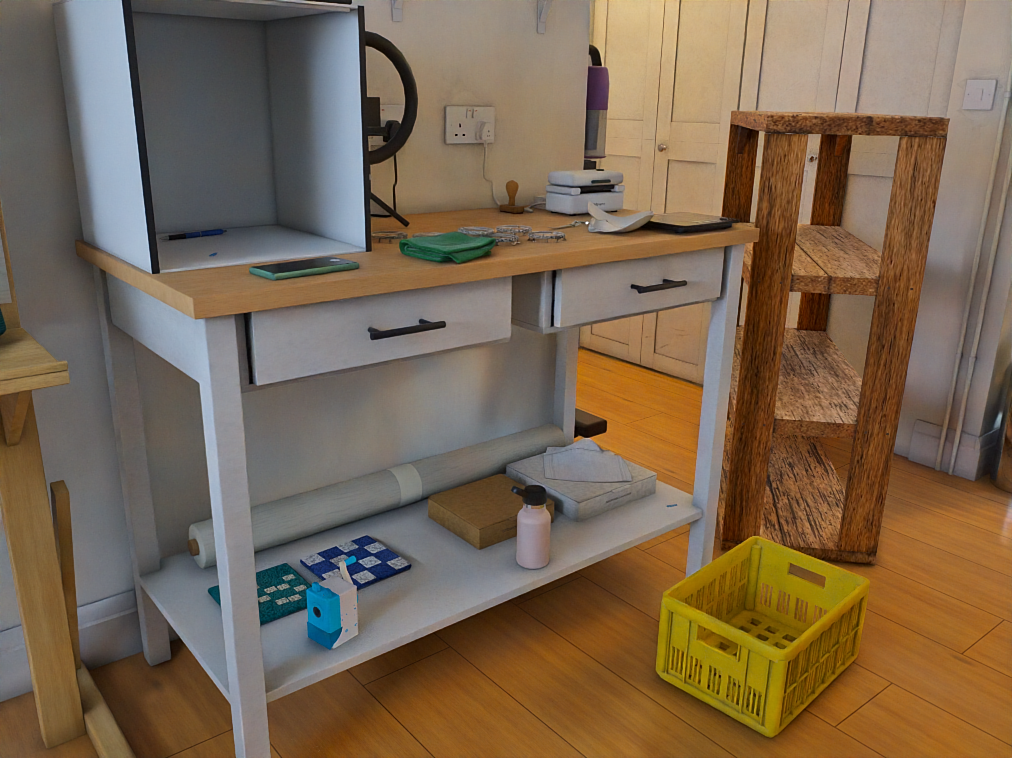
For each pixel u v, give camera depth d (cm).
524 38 214.0
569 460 222.3
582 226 188.8
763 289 212.7
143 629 182.9
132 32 120.5
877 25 287.3
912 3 277.4
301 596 168.6
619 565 228.2
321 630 154.8
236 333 125.5
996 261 267.9
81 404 169.9
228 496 128.6
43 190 156.3
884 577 224.7
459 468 214.9
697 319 369.0
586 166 243.2
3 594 169.7
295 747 162.3
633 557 232.3
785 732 168.5
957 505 266.3
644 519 205.4
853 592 180.0
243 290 120.7
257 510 185.9
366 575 176.3
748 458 226.5
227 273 132.0
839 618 177.8
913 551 238.2
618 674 184.7
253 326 124.5
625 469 219.0
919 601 214.1
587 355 416.6
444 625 165.2
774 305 213.4
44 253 159.0
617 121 382.6
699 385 375.3
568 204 204.2
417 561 184.9
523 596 213.1
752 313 214.9
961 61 265.2
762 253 210.1
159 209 165.1
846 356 318.1
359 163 150.3
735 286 194.4
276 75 168.5
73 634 170.2
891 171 291.8
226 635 137.9
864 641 197.7
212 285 123.5
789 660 161.4
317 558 182.5
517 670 185.4
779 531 239.8
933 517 258.2
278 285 124.3
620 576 222.9
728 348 198.7
